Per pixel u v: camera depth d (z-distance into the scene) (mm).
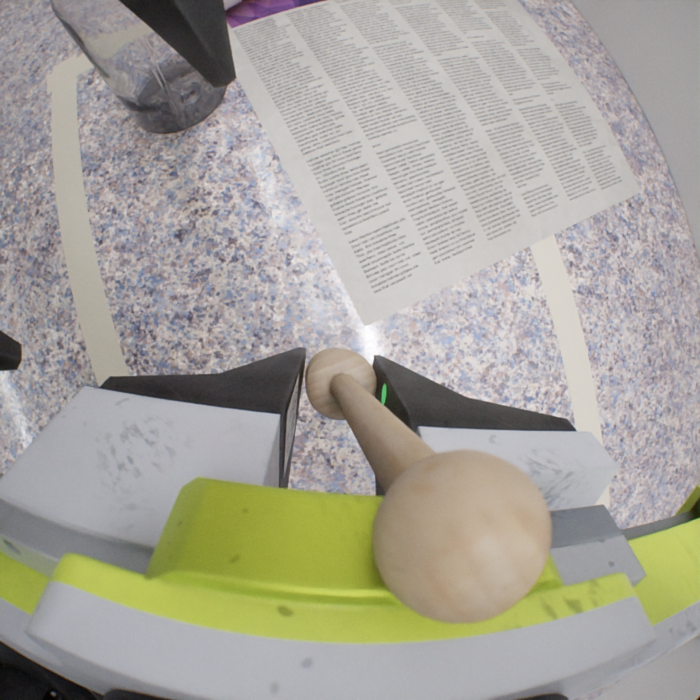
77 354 202
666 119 222
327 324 220
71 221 198
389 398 85
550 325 236
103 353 205
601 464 51
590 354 241
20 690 124
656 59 191
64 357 201
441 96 222
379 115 218
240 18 204
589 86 238
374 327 223
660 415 254
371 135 218
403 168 221
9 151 186
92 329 203
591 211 238
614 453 248
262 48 207
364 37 214
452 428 59
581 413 242
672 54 170
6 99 181
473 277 228
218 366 213
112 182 201
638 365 248
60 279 199
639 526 55
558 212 234
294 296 217
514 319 233
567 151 234
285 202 214
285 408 64
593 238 239
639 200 245
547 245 234
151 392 61
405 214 222
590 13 225
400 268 222
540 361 236
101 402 52
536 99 231
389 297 222
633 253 245
